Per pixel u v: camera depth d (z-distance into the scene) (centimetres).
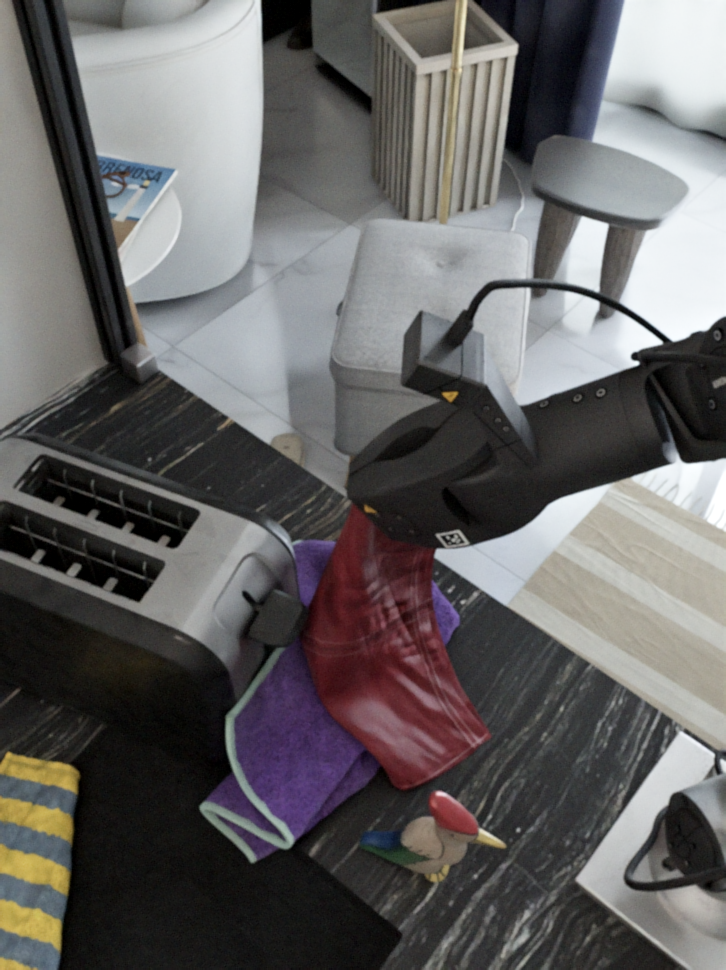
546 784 81.3
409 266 189.3
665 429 61.2
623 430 59.9
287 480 101.3
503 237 196.4
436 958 72.9
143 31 186.2
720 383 53.1
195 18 188.8
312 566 91.9
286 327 235.0
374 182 272.0
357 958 72.5
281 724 80.0
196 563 73.1
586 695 86.4
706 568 192.0
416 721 83.1
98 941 73.1
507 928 74.3
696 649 180.8
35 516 76.6
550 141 232.4
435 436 66.0
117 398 108.3
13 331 99.7
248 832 76.8
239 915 74.3
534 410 63.5
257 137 218.3
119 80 186.2
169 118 195.0
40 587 72.1
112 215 167.3
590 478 62.3
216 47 190.0
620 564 192.3
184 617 70.3
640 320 61.2
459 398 55.7
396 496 66.3
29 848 76.0
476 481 63.5
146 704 76.1
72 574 77.1
